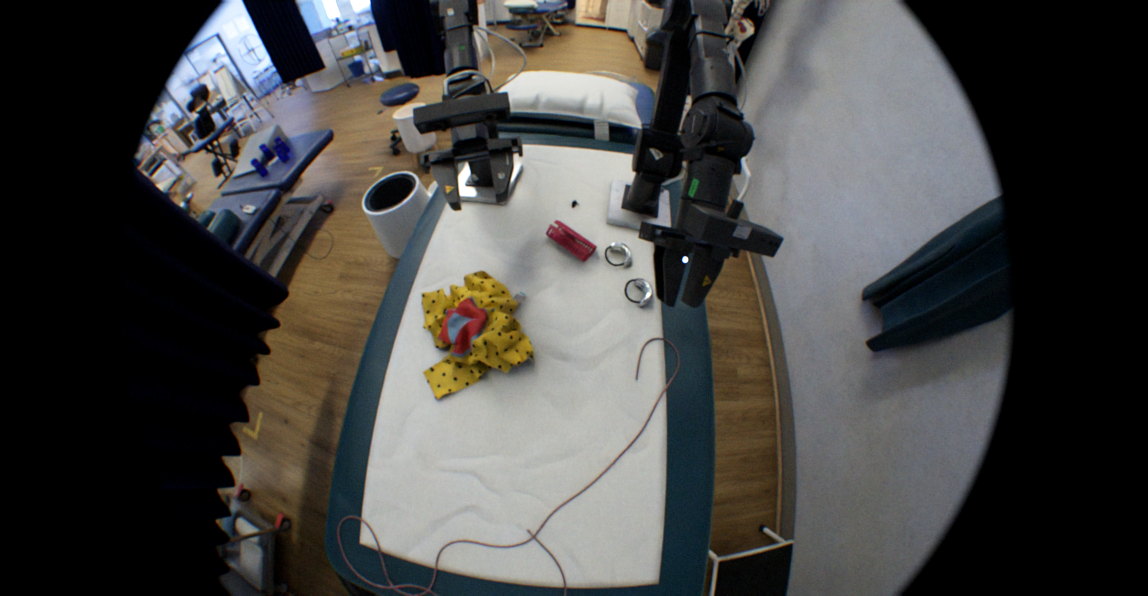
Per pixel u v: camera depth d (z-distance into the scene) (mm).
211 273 462
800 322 1019
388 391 393
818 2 583
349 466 328
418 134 1475
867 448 538
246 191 1040
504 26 4436
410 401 388
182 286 347
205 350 418
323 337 1116
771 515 824
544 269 514
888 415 495
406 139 1484
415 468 340
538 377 421
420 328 448
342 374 1044
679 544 304
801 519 696
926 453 322
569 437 381
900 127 443
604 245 548
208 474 341
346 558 250
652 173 479
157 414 247
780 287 1188
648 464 364
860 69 530
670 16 255
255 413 874
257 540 482
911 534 255
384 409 378
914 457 356
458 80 327
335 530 271
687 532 313
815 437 790
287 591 483
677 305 497
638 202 552
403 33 1315
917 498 293
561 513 327
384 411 377
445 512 314
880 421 520
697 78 236
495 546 295
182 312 327
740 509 853
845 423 665
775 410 1053
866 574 317
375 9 1797
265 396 927
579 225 570
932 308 340
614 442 379
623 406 405
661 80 366
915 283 423
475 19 360
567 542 306
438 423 376
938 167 339
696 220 216
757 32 1104
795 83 935
